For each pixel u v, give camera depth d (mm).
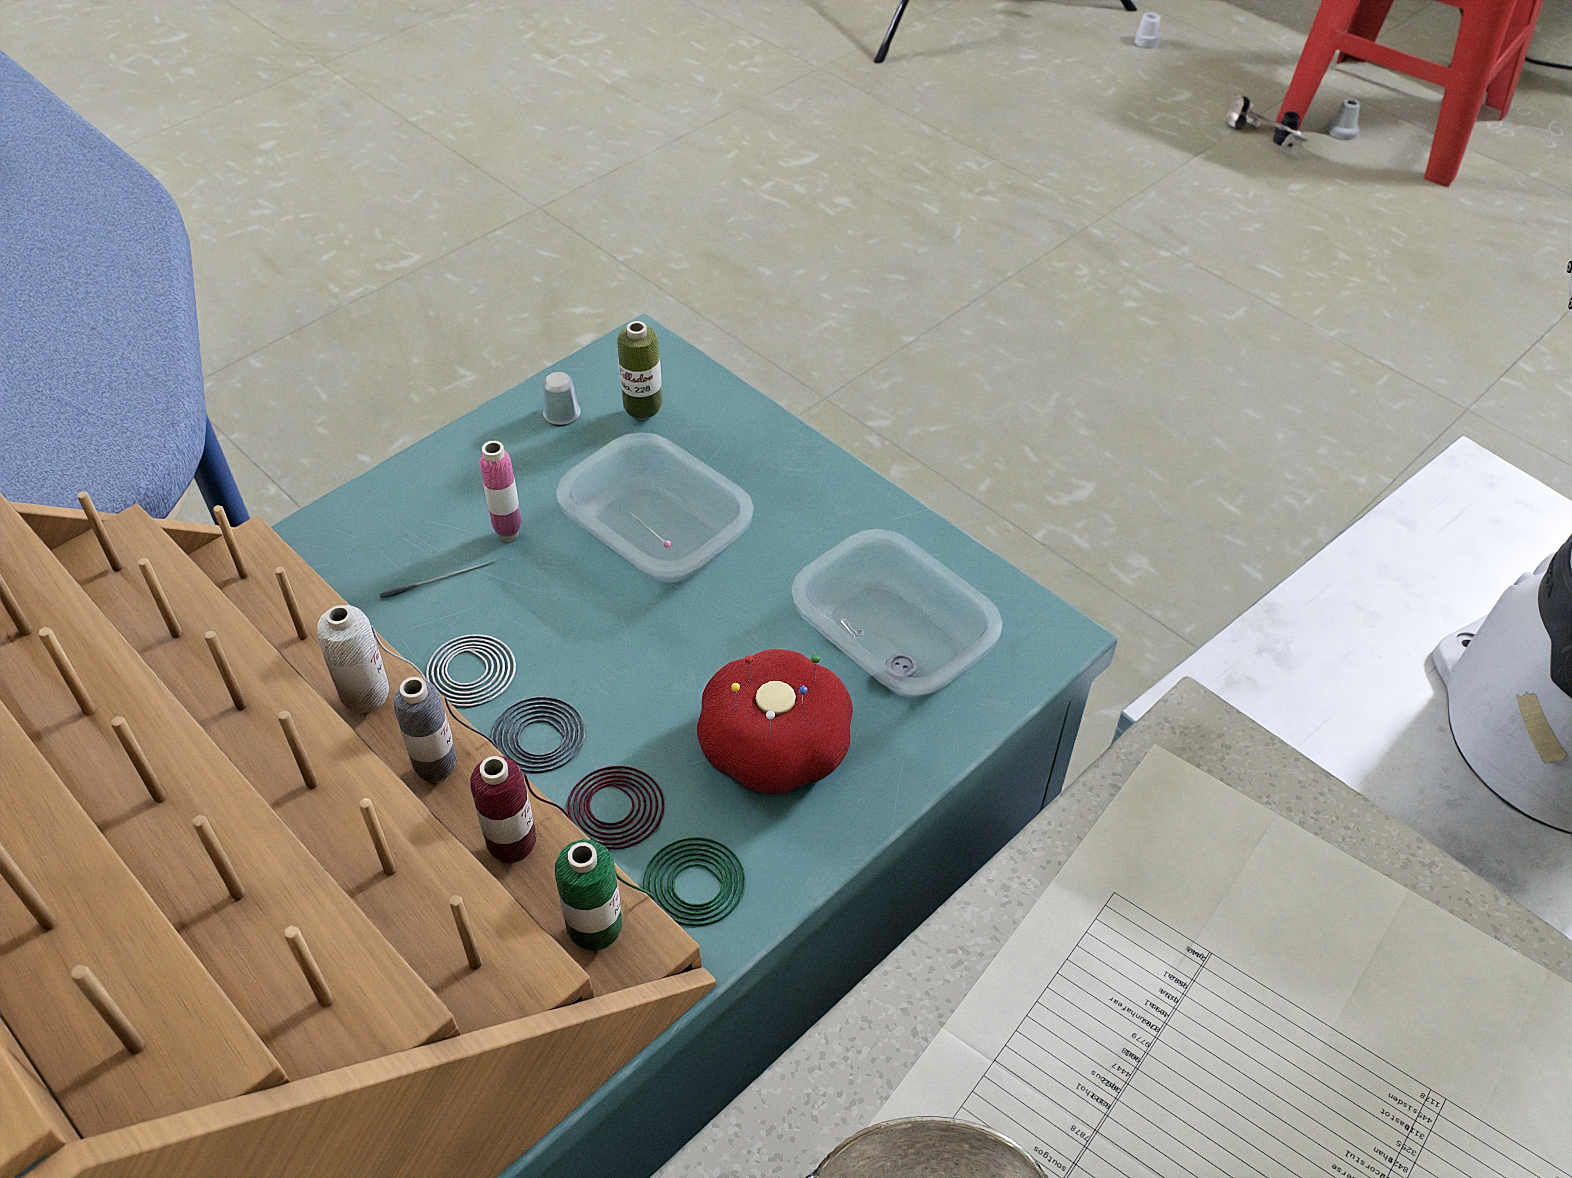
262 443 1846
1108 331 2016
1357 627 928
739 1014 563
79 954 378
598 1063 486
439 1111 419
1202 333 2017
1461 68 2158
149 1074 356
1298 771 626
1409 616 935
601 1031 472
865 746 596
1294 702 888
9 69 913
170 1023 365
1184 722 643
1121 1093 530
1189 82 2473
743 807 576
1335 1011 552
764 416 729
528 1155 483
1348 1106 527
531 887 528
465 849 493
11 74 909
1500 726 835
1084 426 1885
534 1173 491
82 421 692
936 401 1914
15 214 806
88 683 487
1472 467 1029
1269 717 880
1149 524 1769
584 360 756
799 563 663
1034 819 610
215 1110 344
